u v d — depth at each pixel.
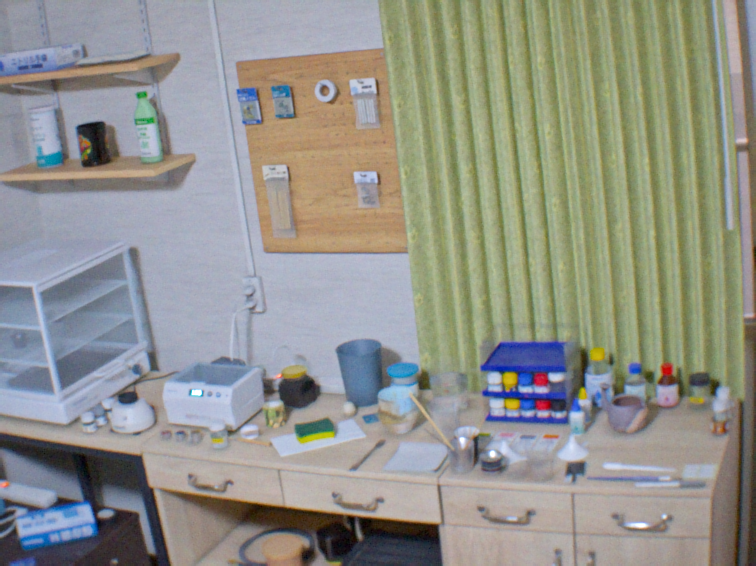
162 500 2.597
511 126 2.487
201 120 2.919
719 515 2.055
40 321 2.667
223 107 2.868
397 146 2.620
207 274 3.012
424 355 2.703
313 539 2.750
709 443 2.133
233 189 2.917
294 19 2.735
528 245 2.551
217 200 2.947
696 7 2.250
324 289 2.852
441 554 2.467
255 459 2.417
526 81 2.444
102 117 3.068
